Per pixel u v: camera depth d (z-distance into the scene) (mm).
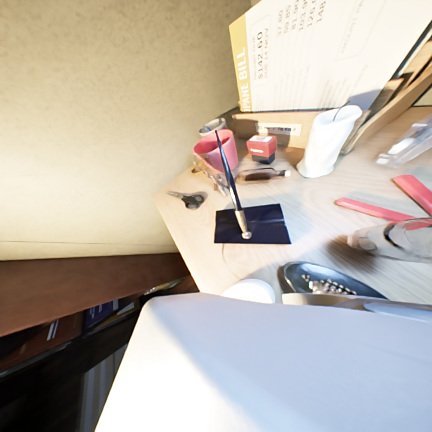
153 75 246
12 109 197
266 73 217
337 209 177
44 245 382
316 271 133
